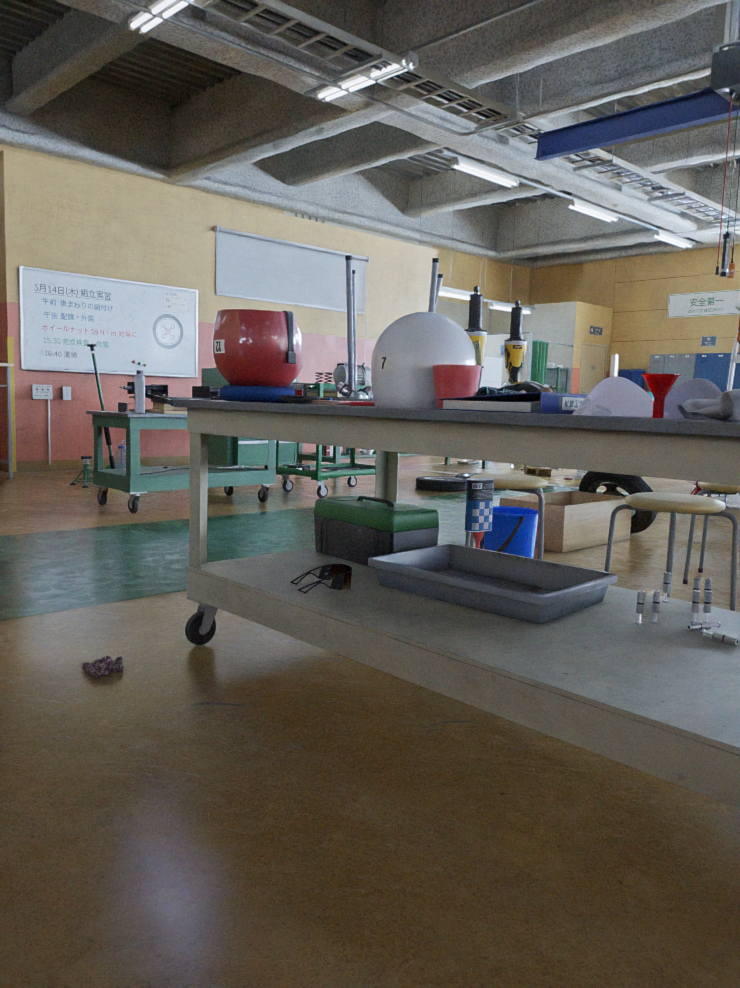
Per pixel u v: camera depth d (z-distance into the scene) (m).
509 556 2.280
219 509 5.154
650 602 2.078
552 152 8.286
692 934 1.123
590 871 1.268
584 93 8.764
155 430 7.972
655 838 1.371
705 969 1.054
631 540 4.443
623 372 16.048
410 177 14.399
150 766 1.578
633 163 11.319
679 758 1.268
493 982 1.018
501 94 9.682
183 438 8.203
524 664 1.551
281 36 6.396
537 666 1.542
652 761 1.302
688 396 1.488
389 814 1.423
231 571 2.291
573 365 15.492
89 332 7.385
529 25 6.850
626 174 9.844
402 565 2.089
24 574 3.174
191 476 2.315
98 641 2.357
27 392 7.061
